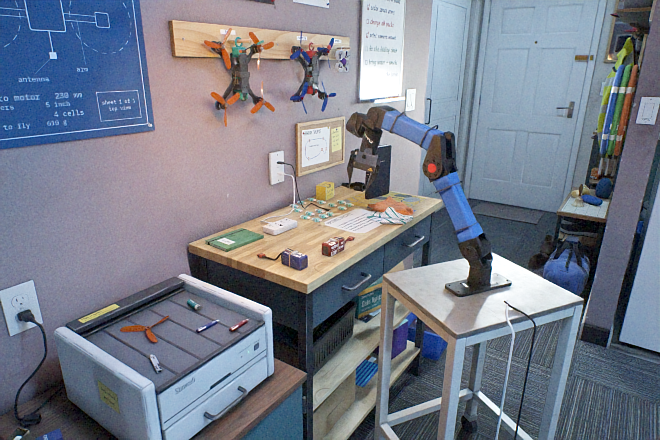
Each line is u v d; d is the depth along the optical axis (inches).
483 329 43.85
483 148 184.39
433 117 153.30
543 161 172.83
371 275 57.86
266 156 63.34
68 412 40.48
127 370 33.96
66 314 43.88
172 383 34.20
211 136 54.50
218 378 38.41
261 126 61.34
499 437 69.16
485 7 169.48
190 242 54.98
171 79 48.45
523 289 51.23
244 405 41.47
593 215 116.45
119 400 34.67
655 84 76.19
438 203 71.04
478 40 174.31
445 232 154.13
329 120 73.50
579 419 72.81
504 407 75.25
